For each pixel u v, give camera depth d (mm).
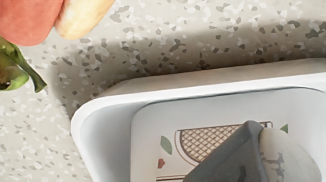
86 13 202
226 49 260
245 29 253
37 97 289
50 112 294
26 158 316
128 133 285
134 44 264
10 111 297
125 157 291
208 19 252
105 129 279
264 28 251
